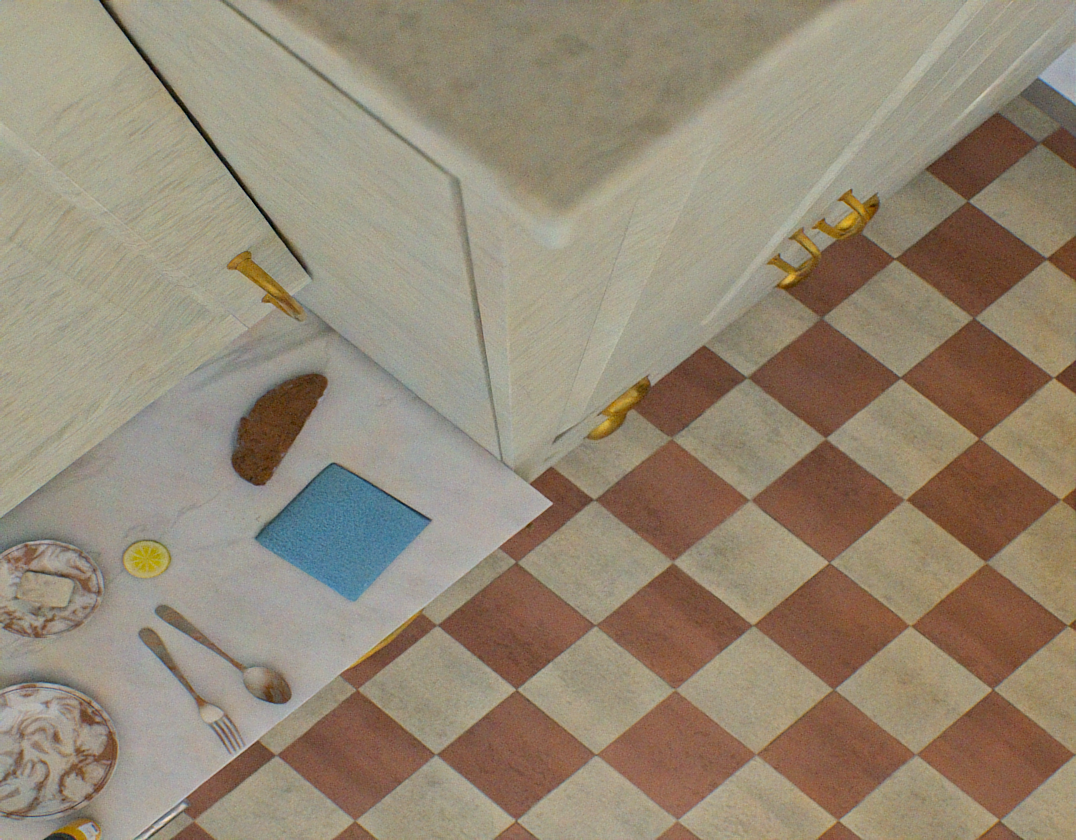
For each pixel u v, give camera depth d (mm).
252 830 2448
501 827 2450
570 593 2512
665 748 2471
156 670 1598
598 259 595
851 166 1166
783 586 2515
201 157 747
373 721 2477
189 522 1624
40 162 629
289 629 1605
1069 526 2533
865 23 548
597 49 354
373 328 1157
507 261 452
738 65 353
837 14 359
